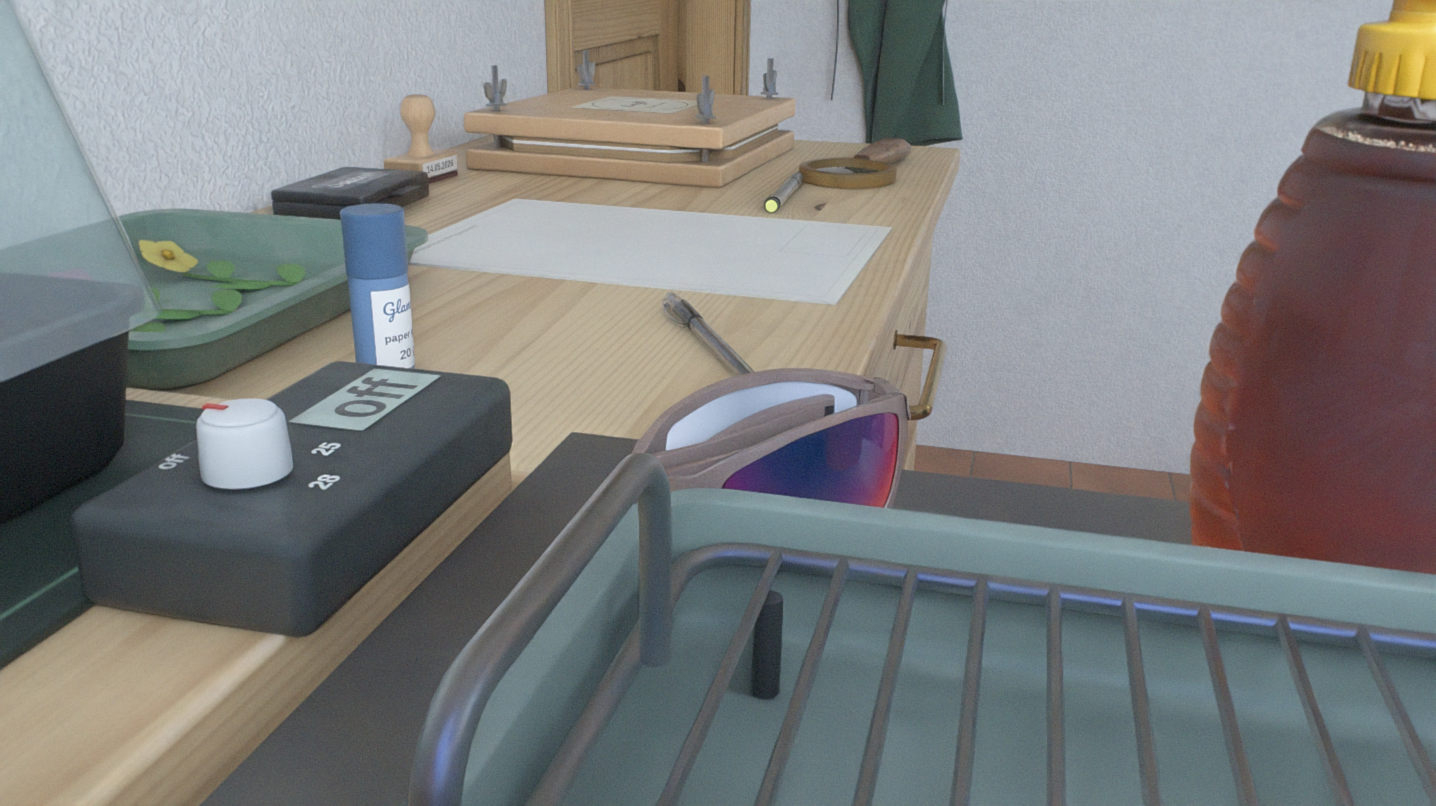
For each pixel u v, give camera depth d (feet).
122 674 0.849
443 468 1.065
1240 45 7.292
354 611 1.005
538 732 0.651
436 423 1.074
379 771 0.754
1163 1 7.315
